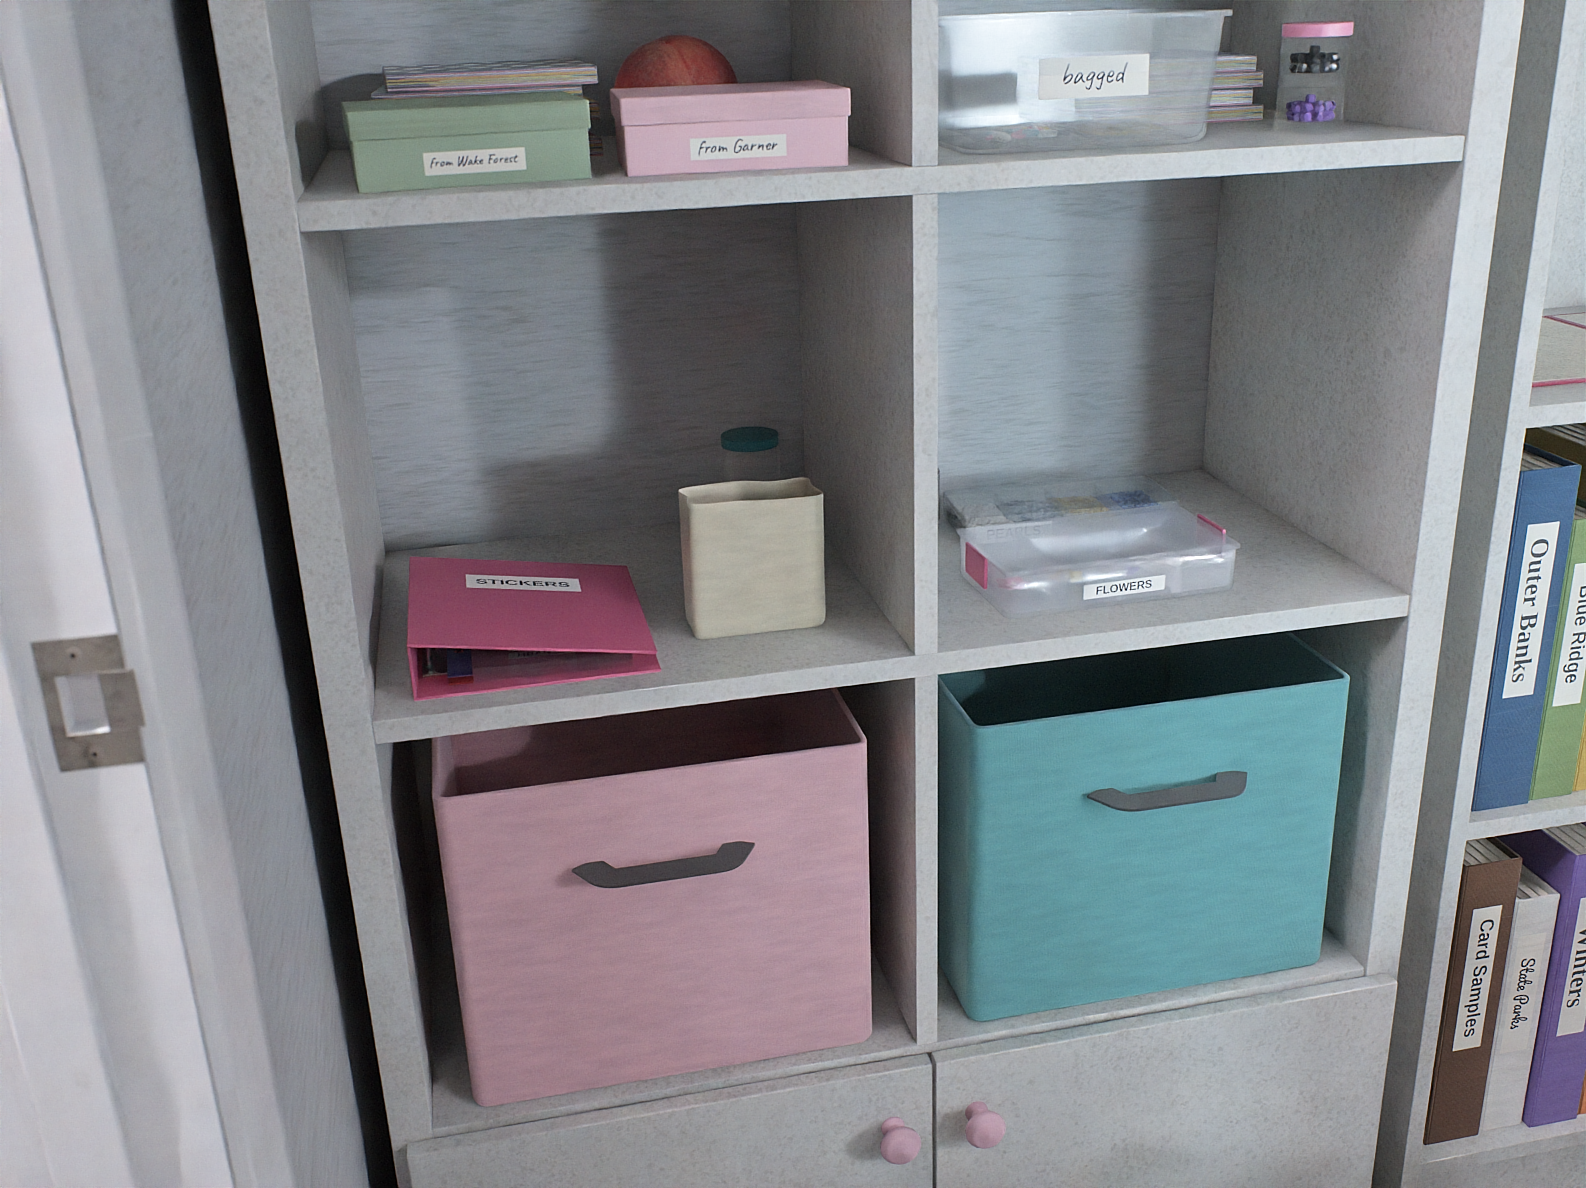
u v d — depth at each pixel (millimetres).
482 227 1332
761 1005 1251
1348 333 1281
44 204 562
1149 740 1244
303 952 1022
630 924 1197
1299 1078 1366
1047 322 1478
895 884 1296
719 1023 1248
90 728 631
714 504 1157
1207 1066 1337
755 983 1242
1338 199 1274
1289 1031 1344
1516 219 1194
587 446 1420
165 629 648
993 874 1256
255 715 935
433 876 1532
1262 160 1079
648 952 1209
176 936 668
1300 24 1121
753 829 1191
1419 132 1135
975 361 1475
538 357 1382
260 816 912
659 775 1157
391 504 1399
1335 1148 1407
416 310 1344
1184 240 1479
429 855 1523
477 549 1409
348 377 1213
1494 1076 1525
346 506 1068
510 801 1137
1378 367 1244
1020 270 1453
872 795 1344
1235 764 1271
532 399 1394
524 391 1390
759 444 1309
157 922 664
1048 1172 1339
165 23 891
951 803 1286
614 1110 1228
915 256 1048
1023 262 1451
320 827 1180
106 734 629
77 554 602
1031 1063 1292
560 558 1380
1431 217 1156
